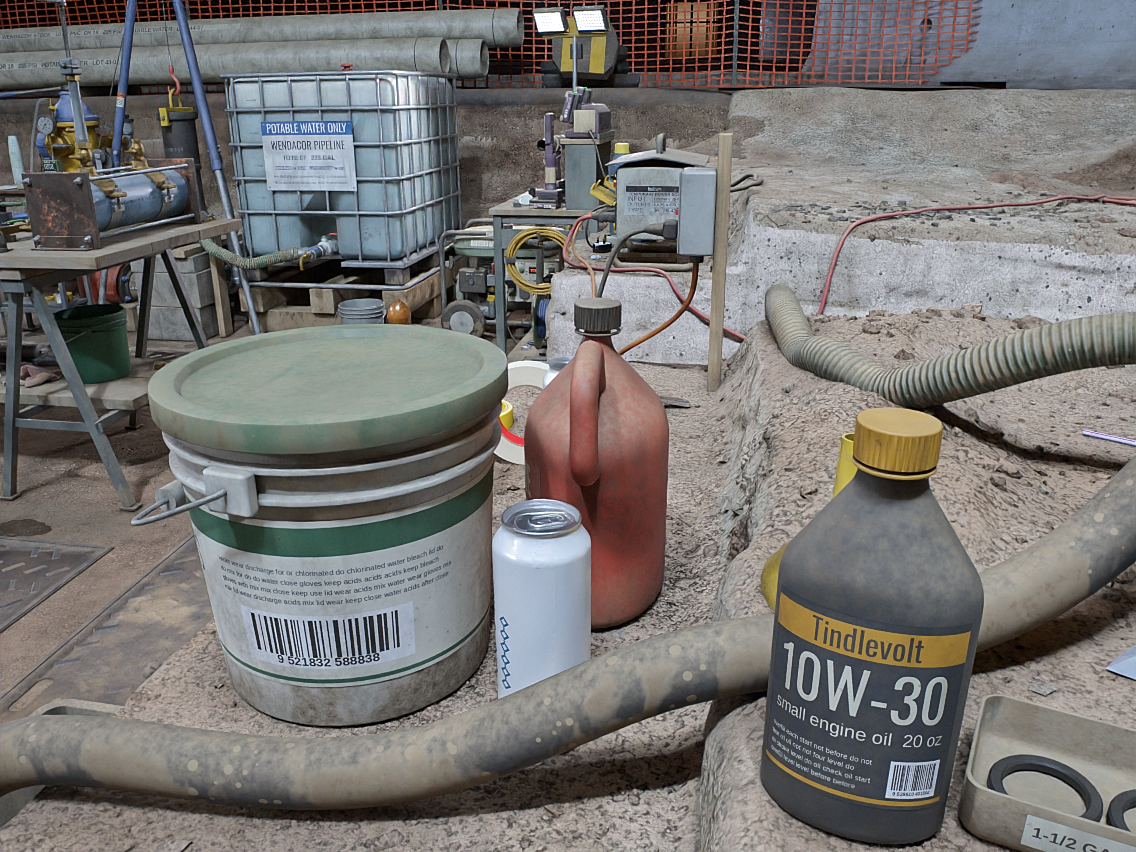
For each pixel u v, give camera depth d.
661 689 0.523
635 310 2.275
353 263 4.985
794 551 0.419
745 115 4.588
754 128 4.477
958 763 0.490
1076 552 0.538
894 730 0.409
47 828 0.564
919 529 0.388
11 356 2.891
